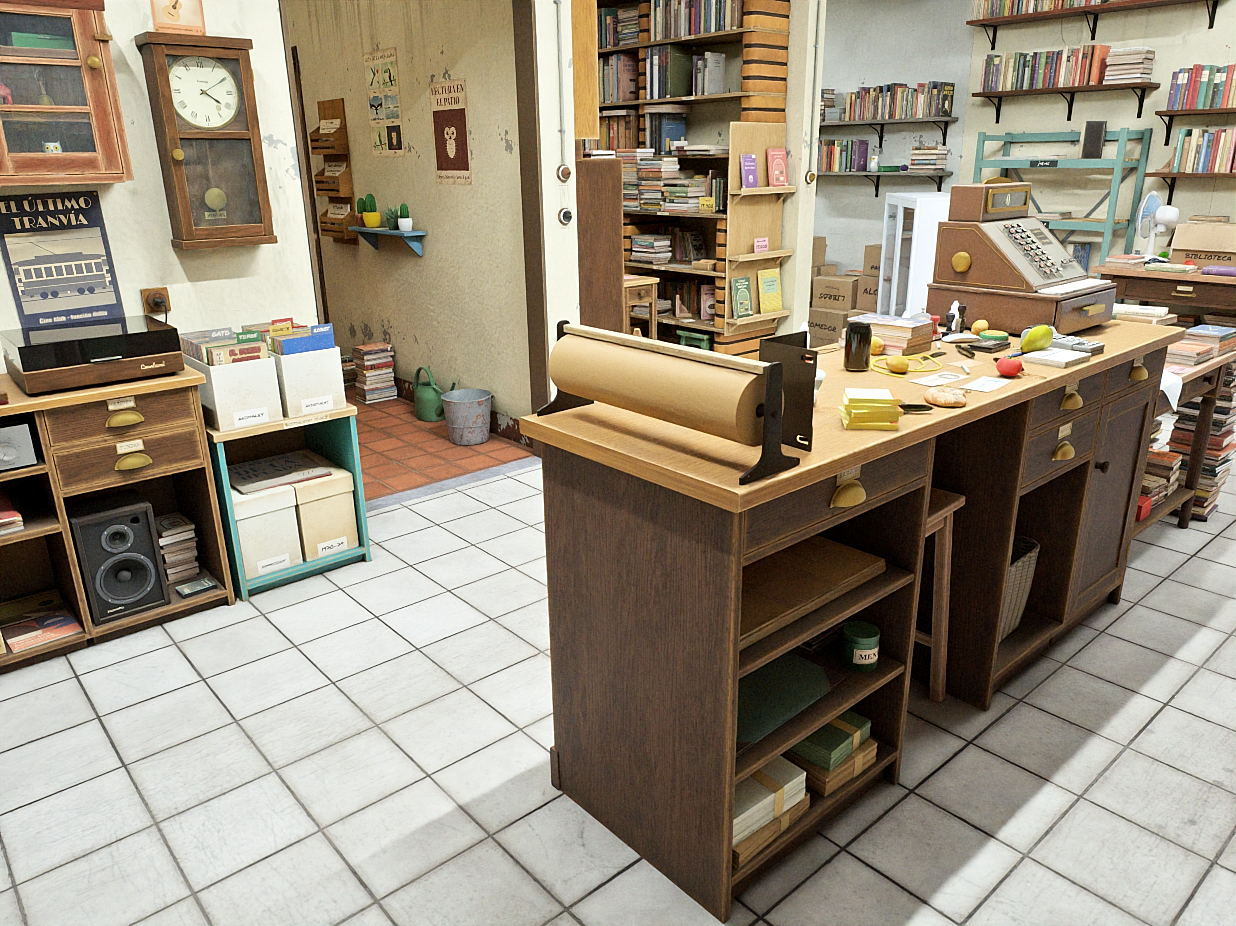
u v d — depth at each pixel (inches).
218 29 121.16
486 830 80.60
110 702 100.52
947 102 248.03
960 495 91.37
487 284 186.08
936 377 85.24
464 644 111.58
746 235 208.32
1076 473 101.41
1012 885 73.79
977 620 95.03
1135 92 212.81
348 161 219.94
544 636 113.20
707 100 215.85
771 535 62.21
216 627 116.45
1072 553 103.84
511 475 170.97
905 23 257.13
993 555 91.91
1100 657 106.86
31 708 99.60
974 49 244.06
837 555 79.34
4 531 103.17
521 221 172.12
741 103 202.30
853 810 82.46
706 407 59.64
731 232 204.70
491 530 145.75
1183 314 214.92
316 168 235.63
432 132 188.86
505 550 138.23
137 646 112.11
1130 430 107.28
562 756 83.77
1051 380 84.69
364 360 219.63
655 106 220.74
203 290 127.75
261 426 118.81
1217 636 111.14
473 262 188.24
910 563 78.53
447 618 117.96
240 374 116.16
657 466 62.10
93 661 108.86
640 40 221.63
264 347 117.72
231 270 129.64
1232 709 96.61
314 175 229.32
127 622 113.49
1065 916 70.73
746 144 201.16
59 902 73.35
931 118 248.30
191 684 103.79
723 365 60.37
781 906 72.03
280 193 131.66
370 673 105.54
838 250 291.28
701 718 66.64
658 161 215.71
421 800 84.49
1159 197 218.49
